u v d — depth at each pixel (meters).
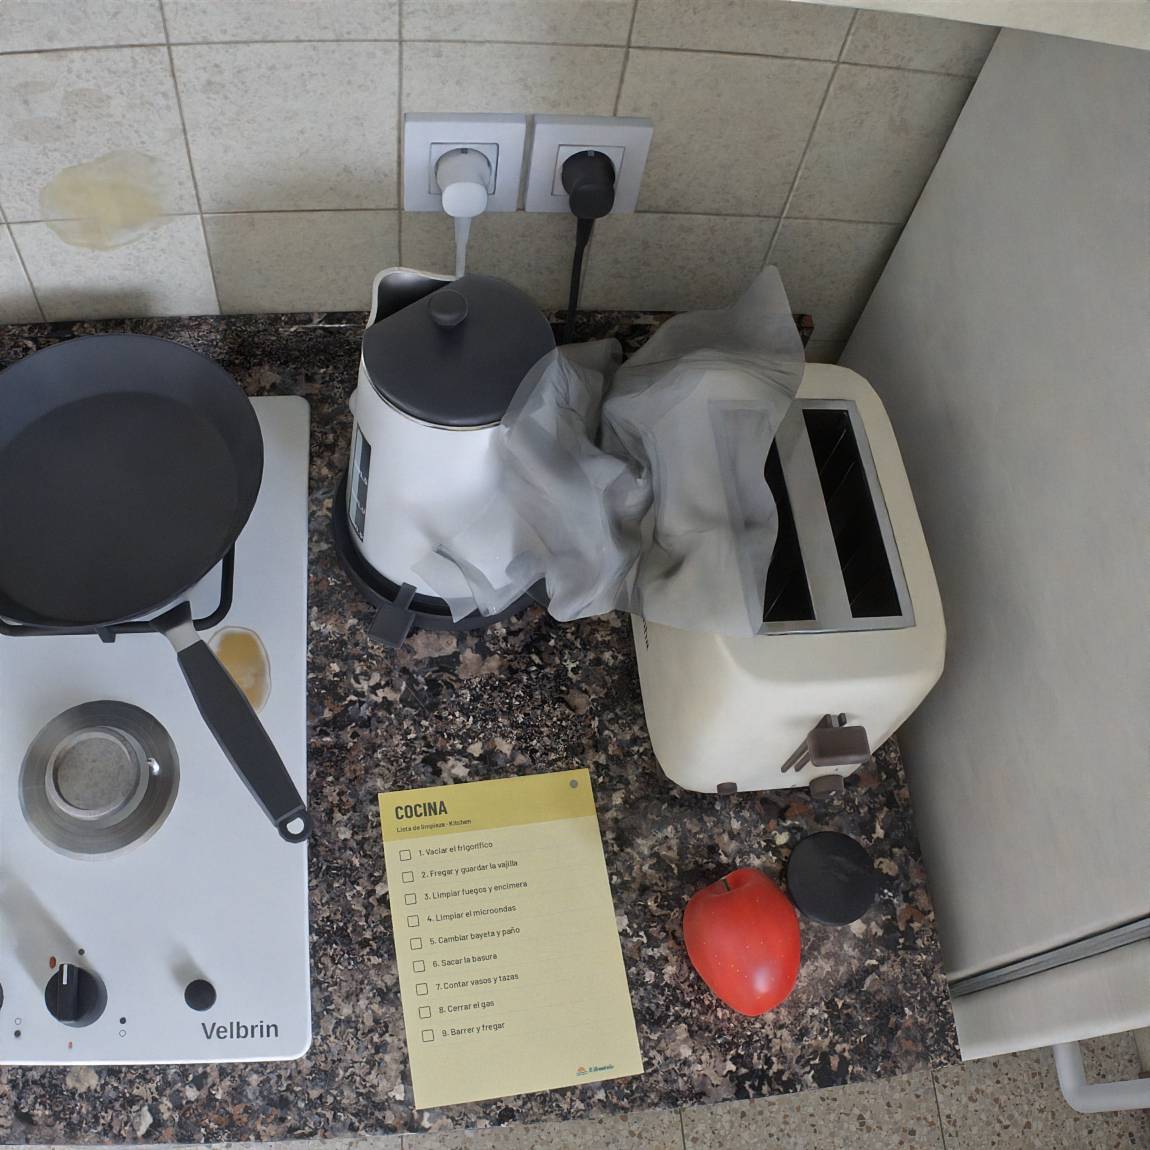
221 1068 0.635
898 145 0.769
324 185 0.756
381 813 0.726
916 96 0.728
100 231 0.763
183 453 0.778
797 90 0.718
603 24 0.659
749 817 0.755
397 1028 0.661
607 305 0.907
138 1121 0.613
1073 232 0.585
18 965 0.640
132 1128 0.610
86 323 0.841
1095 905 0.584
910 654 0.620
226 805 0.708
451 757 0.751
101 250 0.782
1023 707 0.664
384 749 0.748
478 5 0.637
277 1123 0.624
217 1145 1.373
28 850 0.675
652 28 0.664
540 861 0.723
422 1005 0.669
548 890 0.714
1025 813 0.661
